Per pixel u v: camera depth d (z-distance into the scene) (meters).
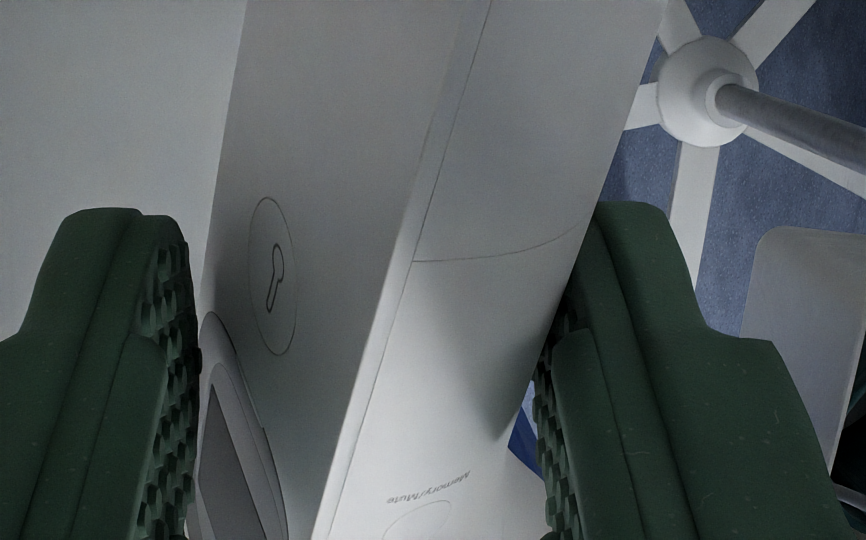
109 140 0.245
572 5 0.063
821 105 1.195
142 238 0.094
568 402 0.078
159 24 0.239
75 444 0.071
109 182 0.247
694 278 1.091
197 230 0.252
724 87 0.973
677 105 1.029
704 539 0.064
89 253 0.090
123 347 0.081
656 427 0.073
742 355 0.079
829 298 0.463
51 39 0.237
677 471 0.070
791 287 0.508
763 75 1.179
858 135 0.711
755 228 1.224
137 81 0.242
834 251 0.496
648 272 0.089
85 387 0.076
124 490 0.069
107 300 0.086
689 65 1.019
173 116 0.245
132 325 0.084
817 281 0.479
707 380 0.076
